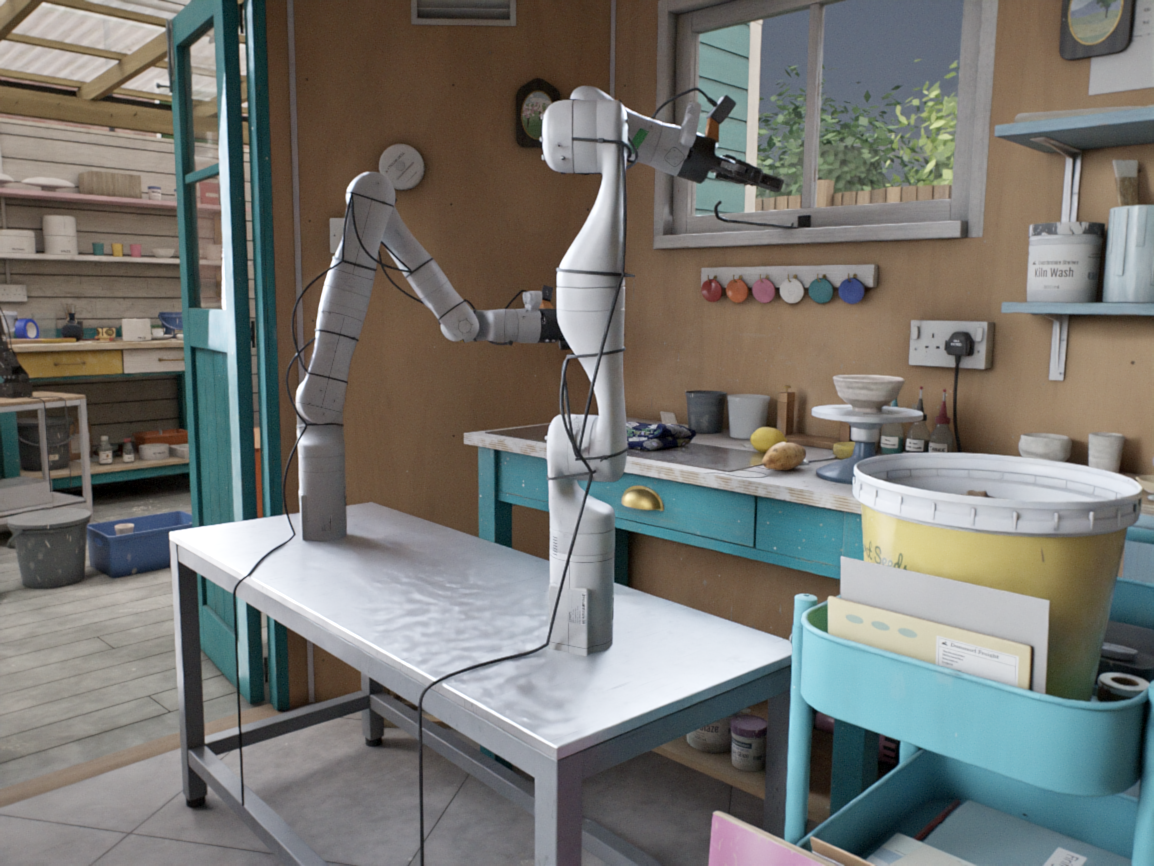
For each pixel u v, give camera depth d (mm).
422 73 2357
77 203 5213
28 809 2035
